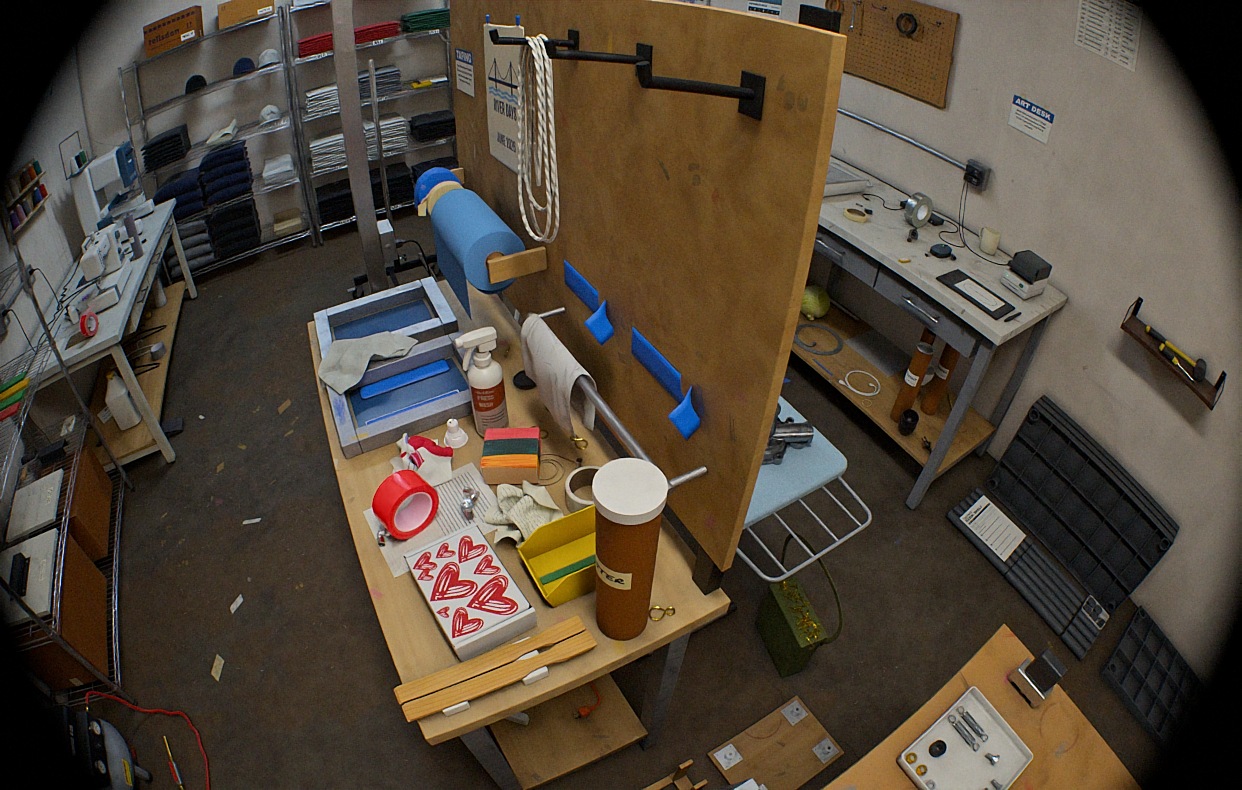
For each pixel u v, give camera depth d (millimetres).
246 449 2329
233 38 2819
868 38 2193
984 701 768
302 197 3903
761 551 2065
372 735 1478
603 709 1431
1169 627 1525
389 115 3727
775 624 1674
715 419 745
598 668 837
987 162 1967
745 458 710
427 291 1539
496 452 1094
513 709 791
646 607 835
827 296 2751
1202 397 1216
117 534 1873
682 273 705
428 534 1008
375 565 950
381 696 1583
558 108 847
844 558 2035
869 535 2111
